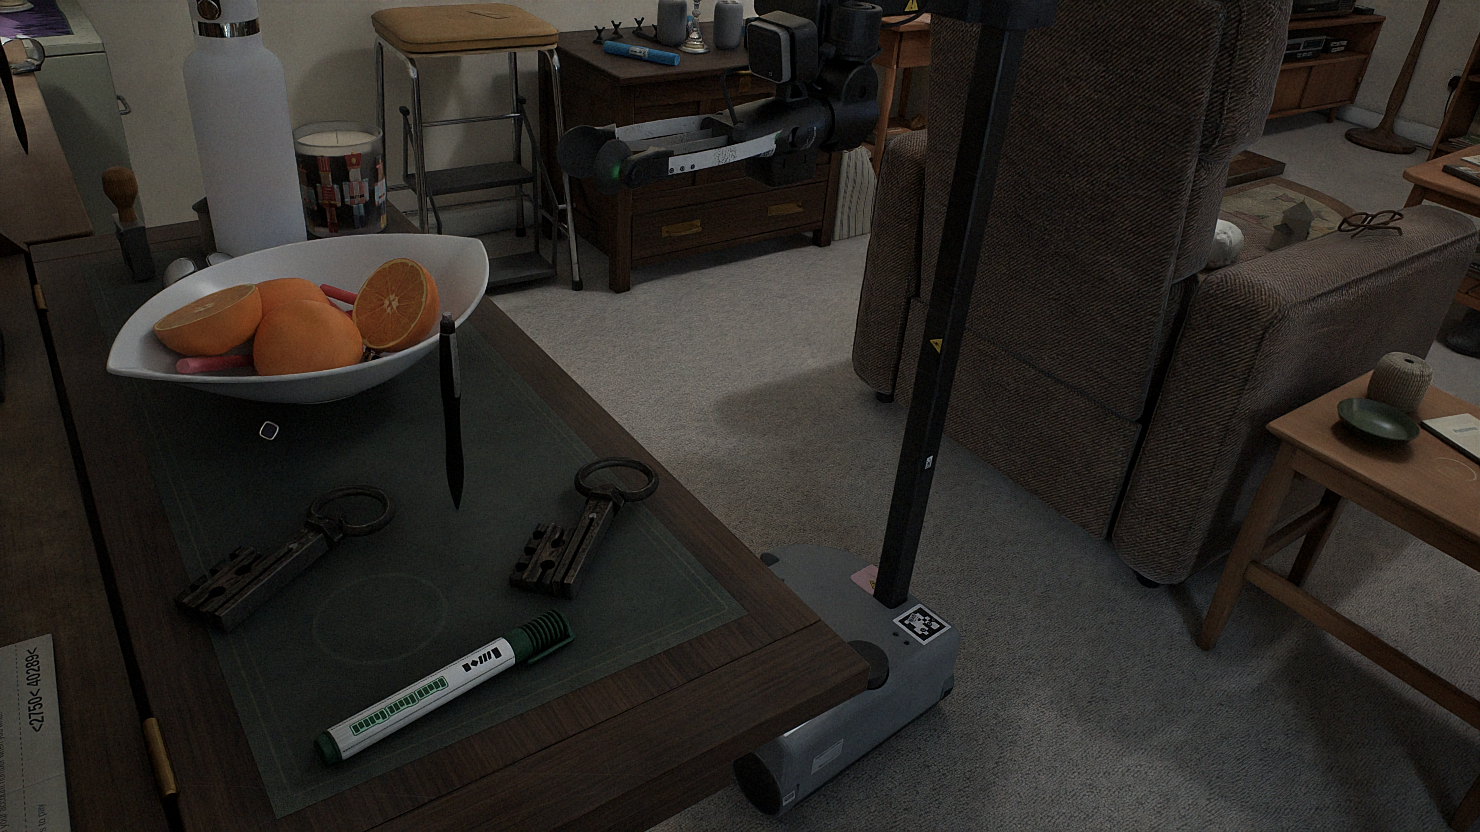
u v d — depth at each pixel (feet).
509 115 8.288
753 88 8.395
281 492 2.105
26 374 2.407
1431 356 8.747
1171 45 4.393
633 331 8.030
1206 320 4.896
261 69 2.536
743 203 8.917
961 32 5.373
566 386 2.558
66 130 5.704
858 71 2.805
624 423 6.905
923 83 11.469
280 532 1.998
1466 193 8.215
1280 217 11.450
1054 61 4.949
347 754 1.539
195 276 2.456
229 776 1.518
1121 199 4.953
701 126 2.702
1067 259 5.406
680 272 9.031
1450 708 4.424
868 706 4.334
